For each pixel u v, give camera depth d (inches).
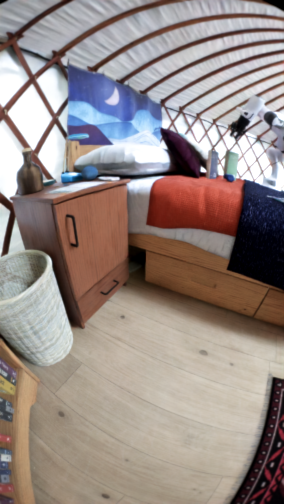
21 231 27.14
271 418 14.30
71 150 34.78
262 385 20.10
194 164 37.66
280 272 23.07
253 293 29.75
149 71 40.44
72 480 9.07
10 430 10.76
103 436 16.00
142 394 21.92
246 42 16.26
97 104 37.01
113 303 38.37
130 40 21.65
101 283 32.22
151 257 38.94
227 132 97.01
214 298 35.28
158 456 13.39
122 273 38.24
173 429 16.86
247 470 8.13
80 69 26.19
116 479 10.17
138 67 37.32
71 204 20.95
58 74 25.03
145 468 11.82
